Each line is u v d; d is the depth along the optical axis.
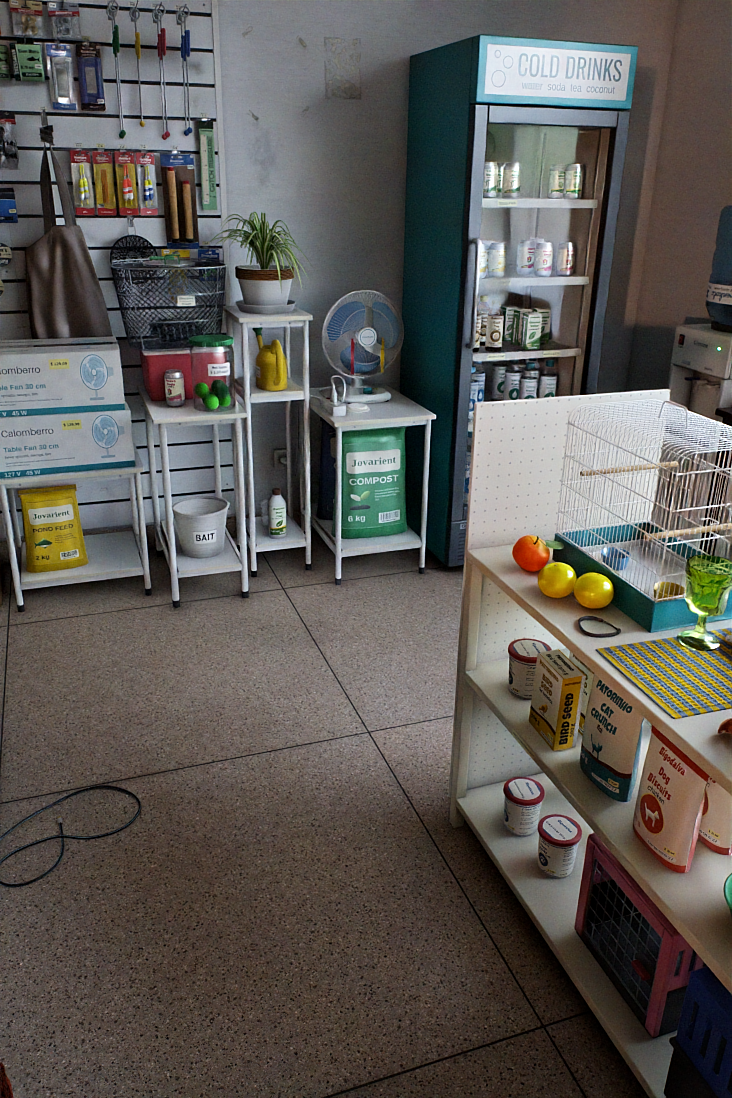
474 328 3.080
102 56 2.978
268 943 1.813
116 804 2.205
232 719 2.557
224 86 3.154
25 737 2.460
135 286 3.294
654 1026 1.503
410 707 2.629
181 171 3.160
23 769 2.328
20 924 1.848
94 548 3.404
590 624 1.565
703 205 3.591
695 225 3.648
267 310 3.124
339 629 3.076
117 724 2.525
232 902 1.913
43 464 2.990
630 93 2.990
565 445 1.731
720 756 1.210
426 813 2.191
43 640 2.971
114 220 3.184
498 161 3.489
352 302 3.617
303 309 3.560
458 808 2.101
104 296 3.271
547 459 1.853
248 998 1.691
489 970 1.759
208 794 2.246
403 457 3.429
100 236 3.189
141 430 3.509
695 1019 1.367
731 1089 1.430
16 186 3.040
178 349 3.093
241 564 3.239
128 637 2.999
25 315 3.206
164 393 3.124
